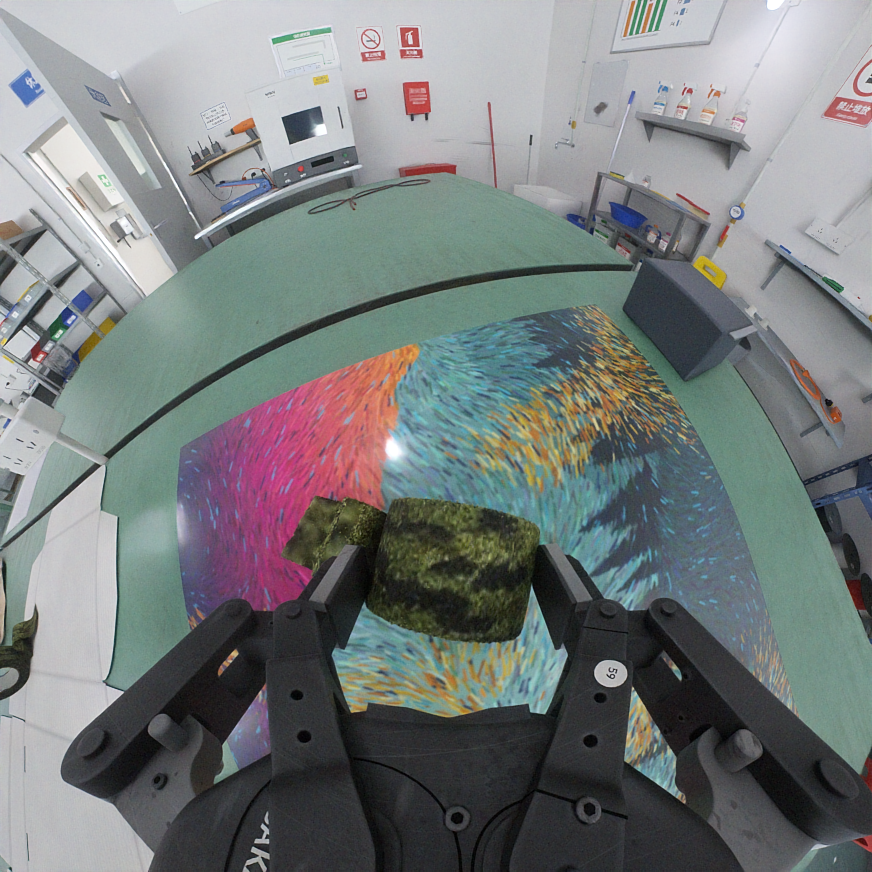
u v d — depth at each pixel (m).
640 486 0.152
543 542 0.144
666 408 0.176
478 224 0.340
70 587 0.115
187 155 0.697
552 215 0.377
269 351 0.255
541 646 0.117
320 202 0.543
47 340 0.735
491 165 1.689
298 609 0.058
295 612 0.056
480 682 0.111
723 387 0.184
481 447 0.173
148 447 0.201
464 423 0.181
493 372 0.198
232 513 0.163
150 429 0.212
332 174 1.078
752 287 0.666
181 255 0.989
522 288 0.249
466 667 0.116
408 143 1.355
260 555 0.149
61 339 0.778
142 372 0.274
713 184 0.535
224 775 0.064
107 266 0.906
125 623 0.113
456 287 0.276
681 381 0.189
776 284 0.516
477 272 0.266
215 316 0.294
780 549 0.102
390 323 0.233
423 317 0.233
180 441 0.198
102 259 0.831
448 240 0.311
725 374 0.192
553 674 0.108
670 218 0.952
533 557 0.095
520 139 1.417
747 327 0.128
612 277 0.267
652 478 0.153
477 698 0.106
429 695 0.109
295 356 0.226
